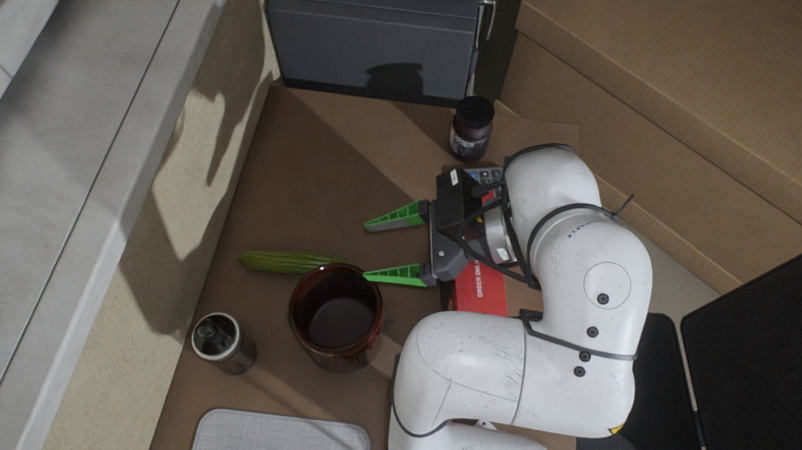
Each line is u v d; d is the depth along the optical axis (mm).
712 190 1476
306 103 1094
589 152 1741
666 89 1386
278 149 1045
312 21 1013
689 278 1728
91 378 640
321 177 1018
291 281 927
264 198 998
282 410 834
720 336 1030
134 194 596
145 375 769
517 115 1879
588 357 383
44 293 537
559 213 457
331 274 814
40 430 497
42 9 656
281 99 1099
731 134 1324
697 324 1106
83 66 666
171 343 837
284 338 883
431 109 1088
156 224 740
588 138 1702
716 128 1332
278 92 1107
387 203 994
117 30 692
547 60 1616
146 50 677
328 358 765
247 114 1017
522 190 515
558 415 394
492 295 693
